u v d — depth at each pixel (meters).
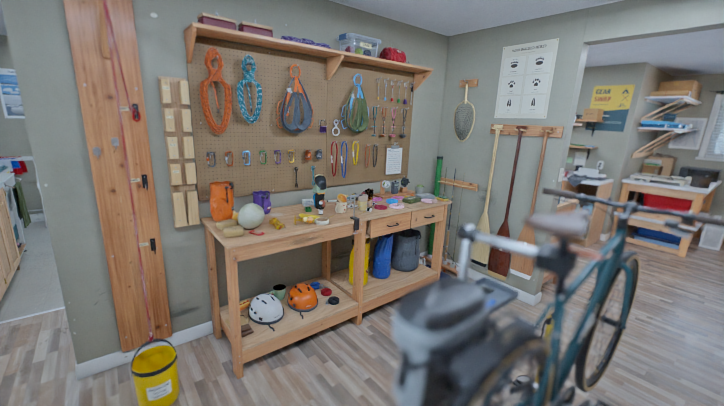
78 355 1.941
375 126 2.873
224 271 2.385
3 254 2.803
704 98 4.878
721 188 4.857
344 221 2.231
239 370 1.996
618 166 4.512
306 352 2.259
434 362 0.722
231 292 1.863
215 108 2.085
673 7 2.025
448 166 3.503
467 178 3.338
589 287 3.341
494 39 2.940
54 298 2.779
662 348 2.447
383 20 2.764
